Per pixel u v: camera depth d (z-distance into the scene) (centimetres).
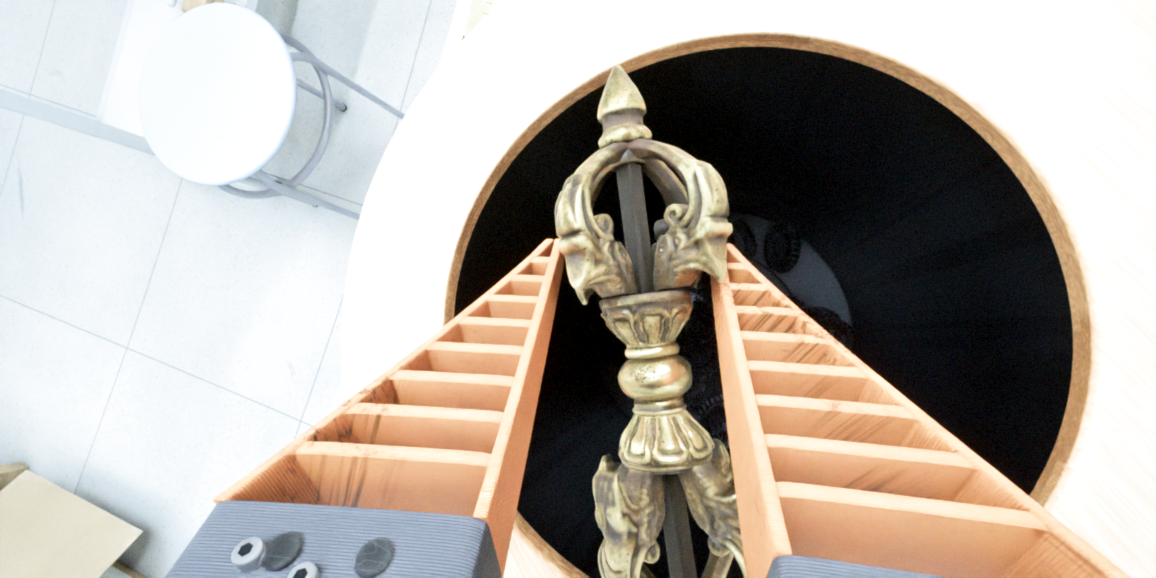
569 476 30.2
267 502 7.3
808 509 7.2
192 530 151.2
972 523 6.8
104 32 167.4
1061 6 13.6
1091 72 13.3
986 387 24.1
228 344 151.7
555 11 17.3
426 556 6.6
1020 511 6.8
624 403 45.4
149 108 102.7
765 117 28.0
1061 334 20.1
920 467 7.5
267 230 150.4
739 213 43.8
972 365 25.3
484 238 26.8
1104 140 13.2
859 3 14.8
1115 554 12.7
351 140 144.8
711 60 23.8
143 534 155.1
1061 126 13.4
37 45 173.7
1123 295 12.9
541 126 17.9
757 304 11.0
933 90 14.6
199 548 6.9
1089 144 13.3
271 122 95.9
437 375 9.1
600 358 46.3
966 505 6.9
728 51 23.1
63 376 165.3
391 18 143.1
